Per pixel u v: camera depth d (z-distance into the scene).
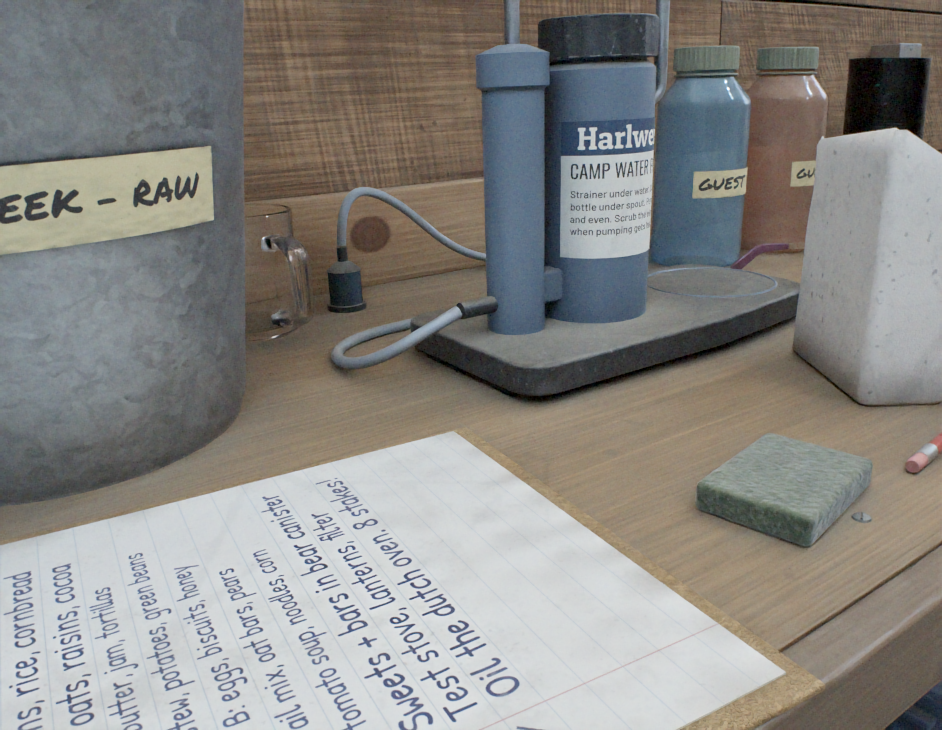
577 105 0.488
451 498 0.352
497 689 0.240
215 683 0.246
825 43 1.107
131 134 0.339
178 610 0.283
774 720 0.228
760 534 0.323
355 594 0.288
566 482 0.371
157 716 0.233
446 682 0.243
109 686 0.246
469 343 0.497
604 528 0.326
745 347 0.550
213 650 0.261
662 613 0.271
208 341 0.408
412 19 0.754
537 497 0.350
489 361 0.478
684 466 0.383
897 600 0.277
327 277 0.744
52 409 0.356
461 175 0.827
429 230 0.742
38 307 0.337
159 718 0.232
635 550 0.310
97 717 0.233
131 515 0.349
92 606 0.286
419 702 0.236
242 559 0.313
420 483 0.367
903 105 0.978
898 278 0.419
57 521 0.354
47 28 0.302
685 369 0.512
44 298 0.337
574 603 0.278
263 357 0.569
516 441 0.416
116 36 0.321
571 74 0.484
